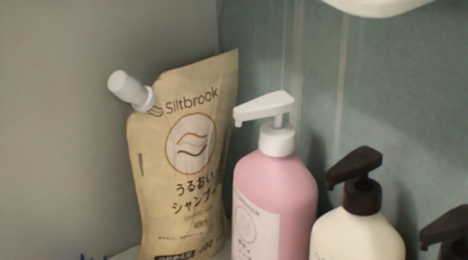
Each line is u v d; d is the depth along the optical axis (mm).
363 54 1046
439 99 991
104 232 1223
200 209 1185
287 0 1103
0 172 1100
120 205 1221
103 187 1194
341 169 985
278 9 1118
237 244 1156
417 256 1081
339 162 994
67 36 1082
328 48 1080
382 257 1021
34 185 1134
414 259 1085
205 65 1136
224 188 1296
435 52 976
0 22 1029
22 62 1062
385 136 1059
